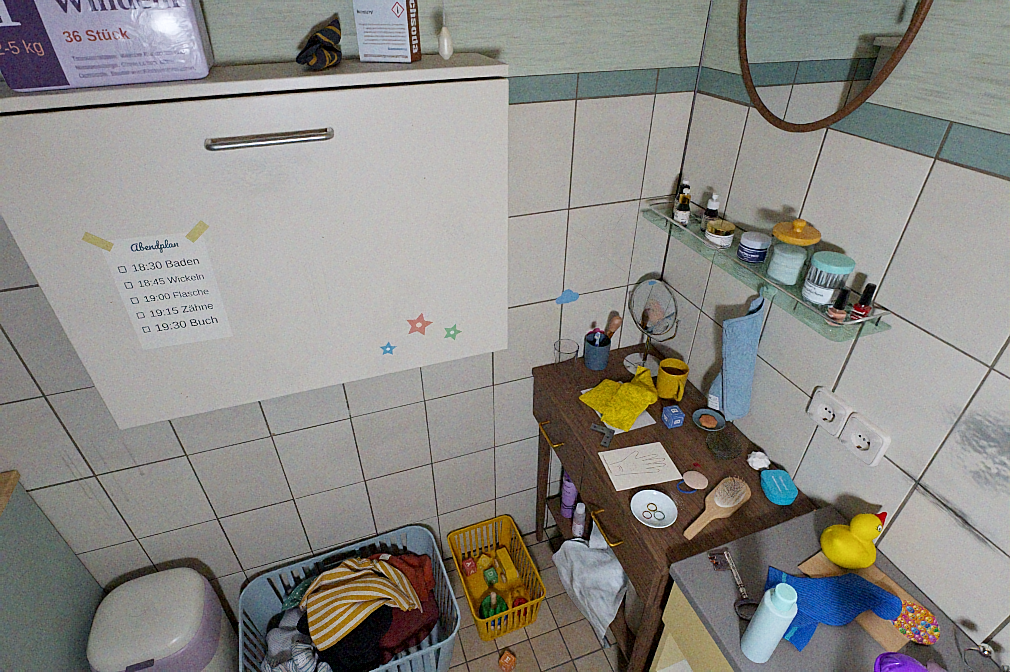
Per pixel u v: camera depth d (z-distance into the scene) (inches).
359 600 54.97
